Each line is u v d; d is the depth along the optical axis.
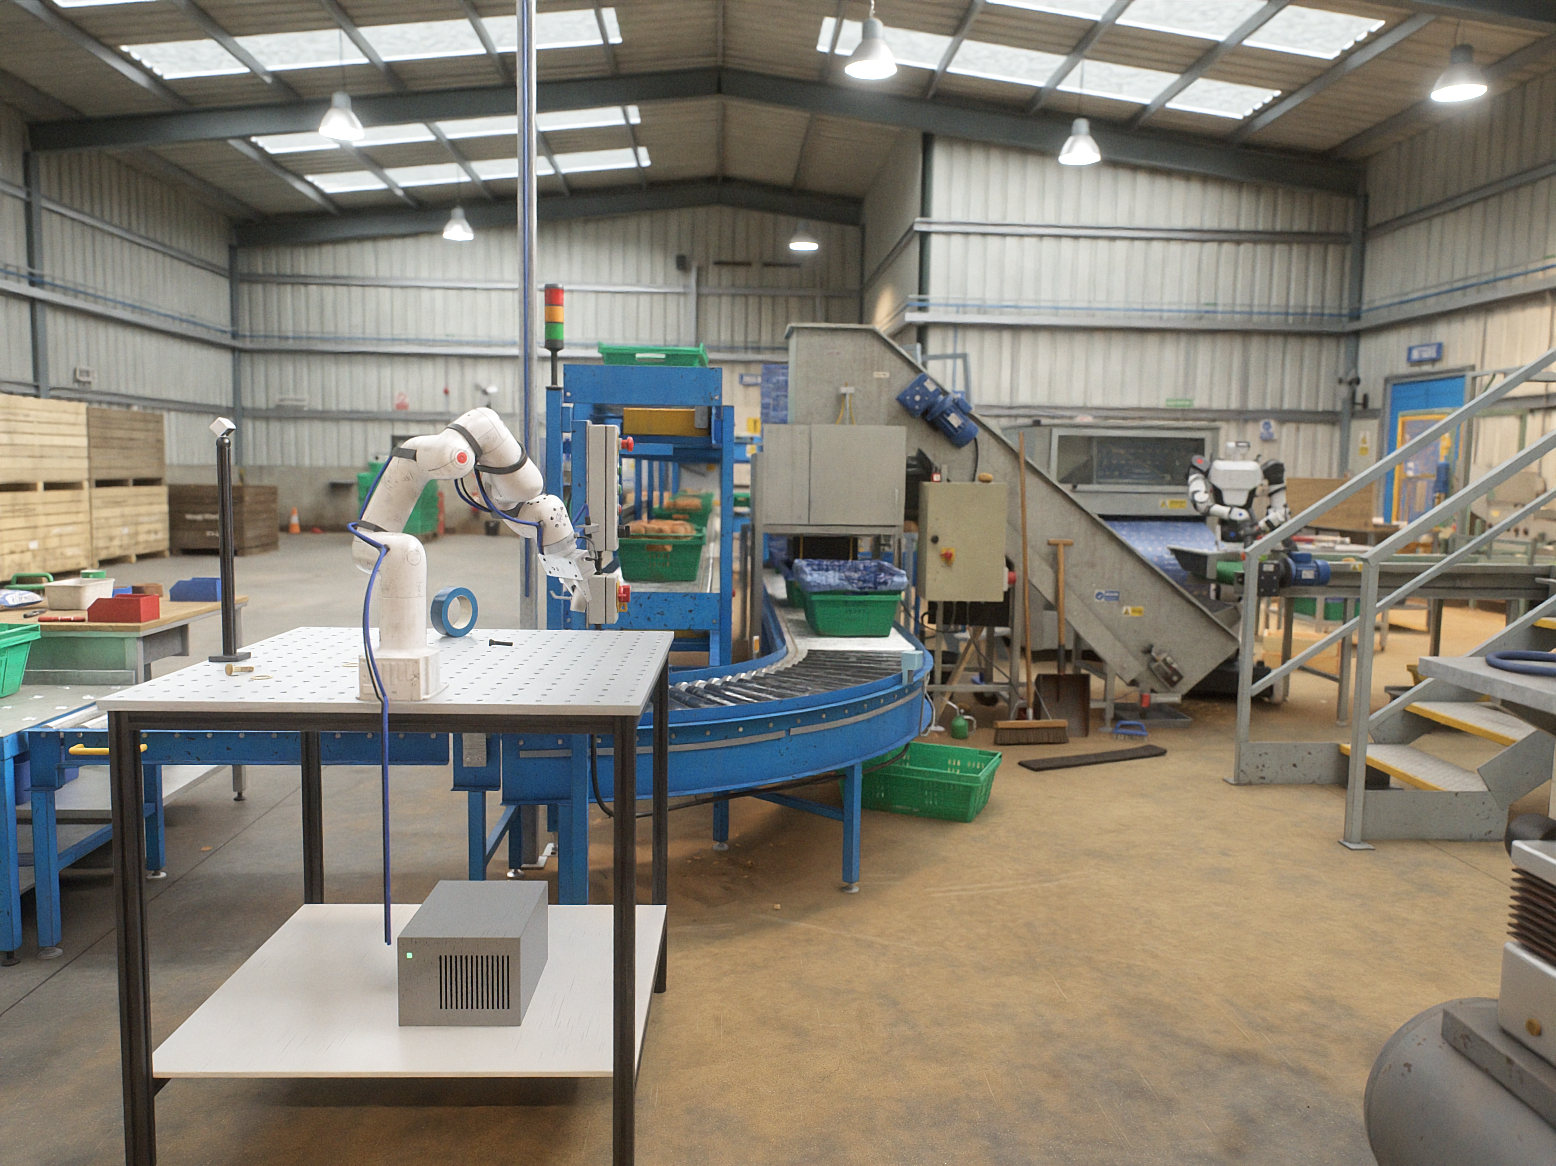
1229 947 3.183
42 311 14.374
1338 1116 2.351
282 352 20.412
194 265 18.645
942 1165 2.162
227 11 11.828
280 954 2.506
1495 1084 1.551
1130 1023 2.733
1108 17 11.648
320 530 20.597
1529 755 4.133
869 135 16.973
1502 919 3.420
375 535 2.007
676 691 3.567
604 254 20.589
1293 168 15.030
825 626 4.803
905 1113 2.335
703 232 20.658
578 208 20.316
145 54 12.778
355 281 20.366
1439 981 2.991
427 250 20.395
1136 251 15.183
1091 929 3.292
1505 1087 1.537
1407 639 9.337
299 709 1.920
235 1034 2.154
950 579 5.443
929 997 2.850
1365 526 9.757
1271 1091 2.442
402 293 20.460
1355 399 15.281
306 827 2.775
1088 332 15.276
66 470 12.059
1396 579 6.028
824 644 4.585
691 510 8.154
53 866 2.982
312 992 2.329
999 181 14.984
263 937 3.139
